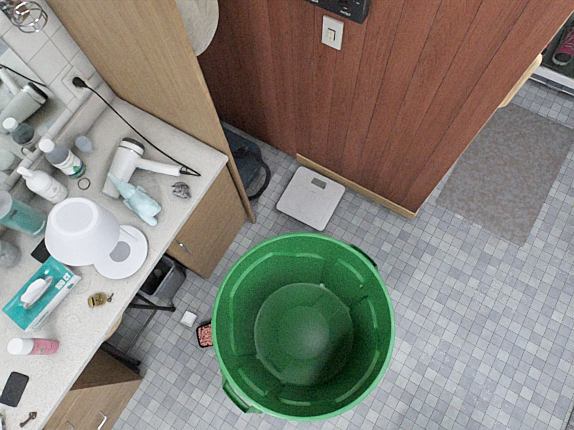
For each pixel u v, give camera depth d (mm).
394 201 2241
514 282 2177
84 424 1659
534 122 2448
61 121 1503
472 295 2169
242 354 1725
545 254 2213
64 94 1457
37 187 1399
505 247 2237
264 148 2507
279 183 2430
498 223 2272
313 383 2065
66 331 1376
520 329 2104
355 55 1418
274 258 1668
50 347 1311
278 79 1813
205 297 2246
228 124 2573
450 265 2224
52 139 1507
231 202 1905
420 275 2216
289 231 2335
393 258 2253
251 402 1344
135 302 2260
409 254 2255
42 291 1384
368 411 2027
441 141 1571
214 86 2216
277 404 1479
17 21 1164
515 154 2392
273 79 1835
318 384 2057
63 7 1198
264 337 2147
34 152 1465
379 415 2018
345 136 1925
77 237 1094
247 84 2002
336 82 1606
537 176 2343
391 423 2005
